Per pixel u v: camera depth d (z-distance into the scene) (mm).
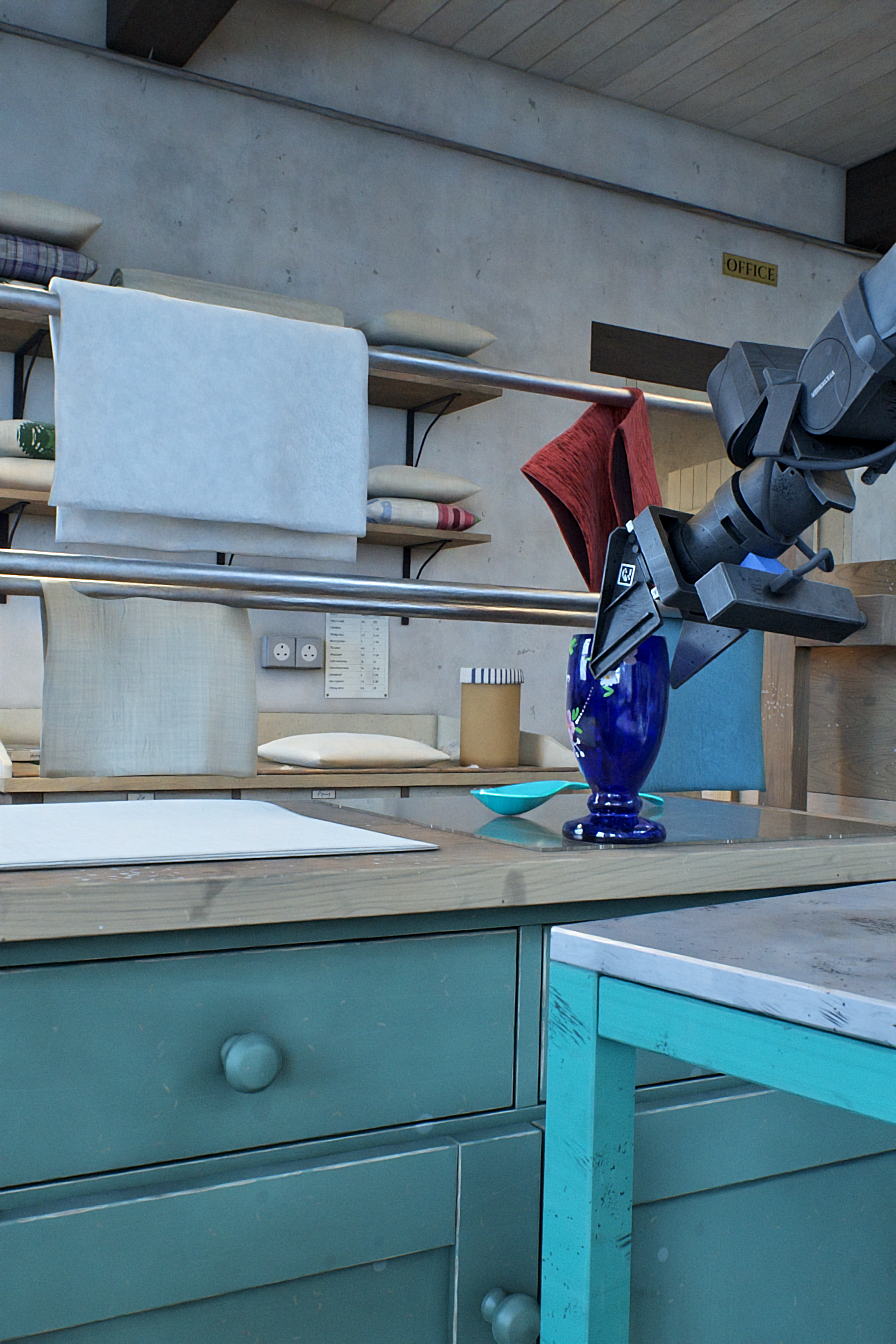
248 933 798
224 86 3698
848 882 1005
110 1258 736
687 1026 550
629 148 4454
